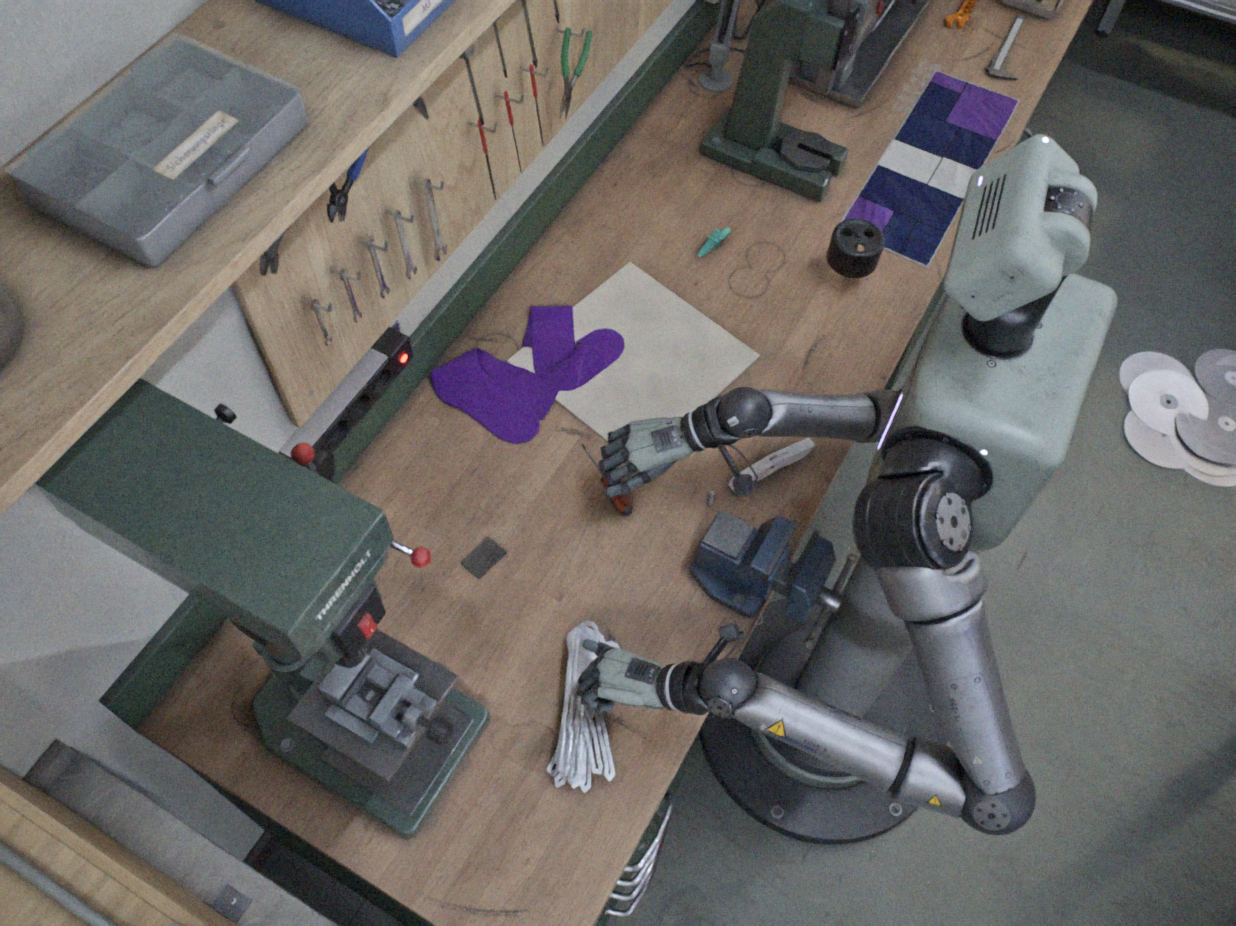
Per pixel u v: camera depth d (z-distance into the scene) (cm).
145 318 82.1
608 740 148.8
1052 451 112.2
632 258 194.6
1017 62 224.9
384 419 173.4
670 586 161.1
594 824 142.9
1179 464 268.1
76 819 121.6
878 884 215.6
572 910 137.3
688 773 226.3
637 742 148.7
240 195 89.0
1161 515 261.1
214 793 183.4
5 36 86.7
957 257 105.9
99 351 80.4
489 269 183.4
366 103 95.0
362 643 106.1
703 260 194.7
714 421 152.0
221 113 88.2
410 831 139.4
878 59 223.9
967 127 214.2
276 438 150.3
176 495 97.5
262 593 92.7
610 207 201.0
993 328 115.3
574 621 157.9
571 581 161.2
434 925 137.9
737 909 212.6
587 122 196.8
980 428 113.8
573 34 164.3
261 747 147.3
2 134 90.5
